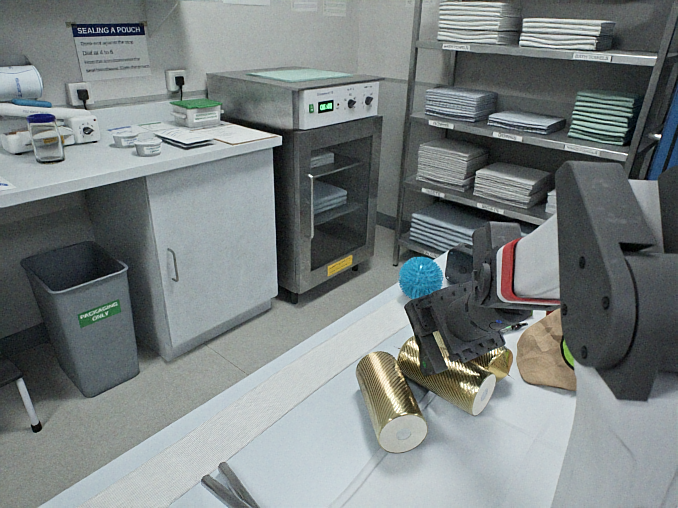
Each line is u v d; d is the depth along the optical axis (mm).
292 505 563
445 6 2306
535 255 397
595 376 265
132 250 1960
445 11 2314
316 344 836
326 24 2867
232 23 2397
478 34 2252
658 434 252
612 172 279
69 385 1945
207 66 2368
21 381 1651
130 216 1867
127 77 2097
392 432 612
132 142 1792
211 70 2391
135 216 1838
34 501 1489
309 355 808
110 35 1988
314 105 2079
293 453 629
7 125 1795
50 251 1901
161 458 615
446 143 2678
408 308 652
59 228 2081
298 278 2378
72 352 1768
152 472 596
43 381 1962
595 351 242
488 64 2623
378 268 2912
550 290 396
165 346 2058
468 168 2524
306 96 2027
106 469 599
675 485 266
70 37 1886
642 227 252
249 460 617
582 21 1953
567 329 277
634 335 230
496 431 671
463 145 2645
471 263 988
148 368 2050
